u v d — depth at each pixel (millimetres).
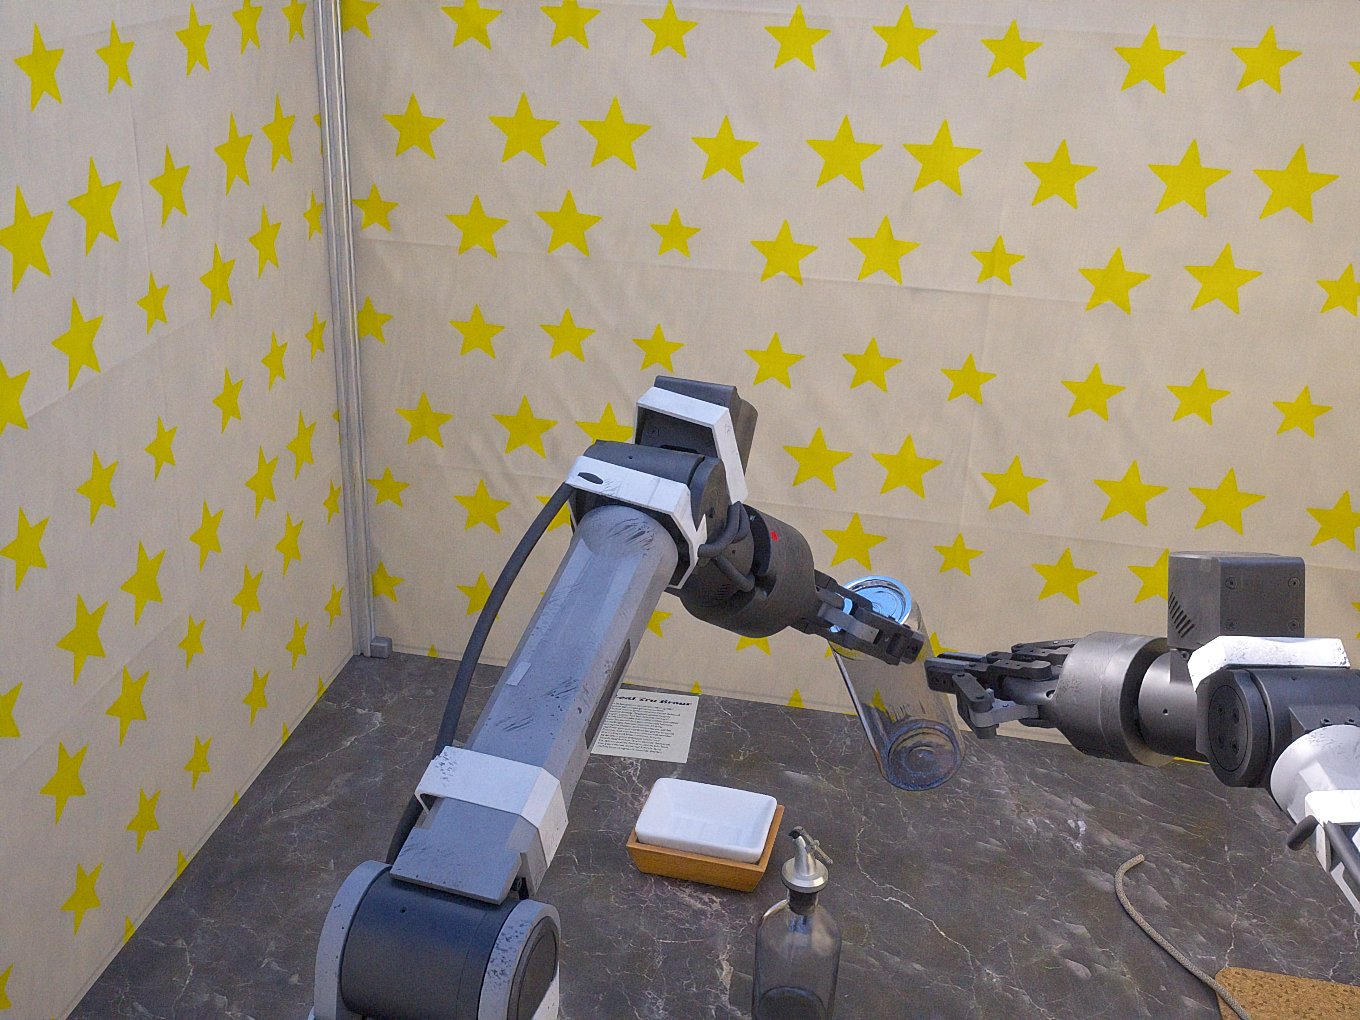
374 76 1369
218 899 1245
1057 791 1432
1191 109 1238
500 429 1492
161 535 1174
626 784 1417
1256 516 1370
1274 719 701
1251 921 1267
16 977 1044
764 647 1534
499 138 1369
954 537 1440
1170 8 1210
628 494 739
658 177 1354
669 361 1425
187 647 1239
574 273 1408
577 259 1402
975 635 1479
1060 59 1243
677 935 1225
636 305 1409
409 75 1362
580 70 1328
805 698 1549
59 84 972
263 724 1408
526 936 570
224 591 1294
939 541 1445
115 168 1048
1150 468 1372
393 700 1539
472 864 593
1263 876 1323
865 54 1273
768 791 1415
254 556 1346
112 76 1031
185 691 1244
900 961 1206
